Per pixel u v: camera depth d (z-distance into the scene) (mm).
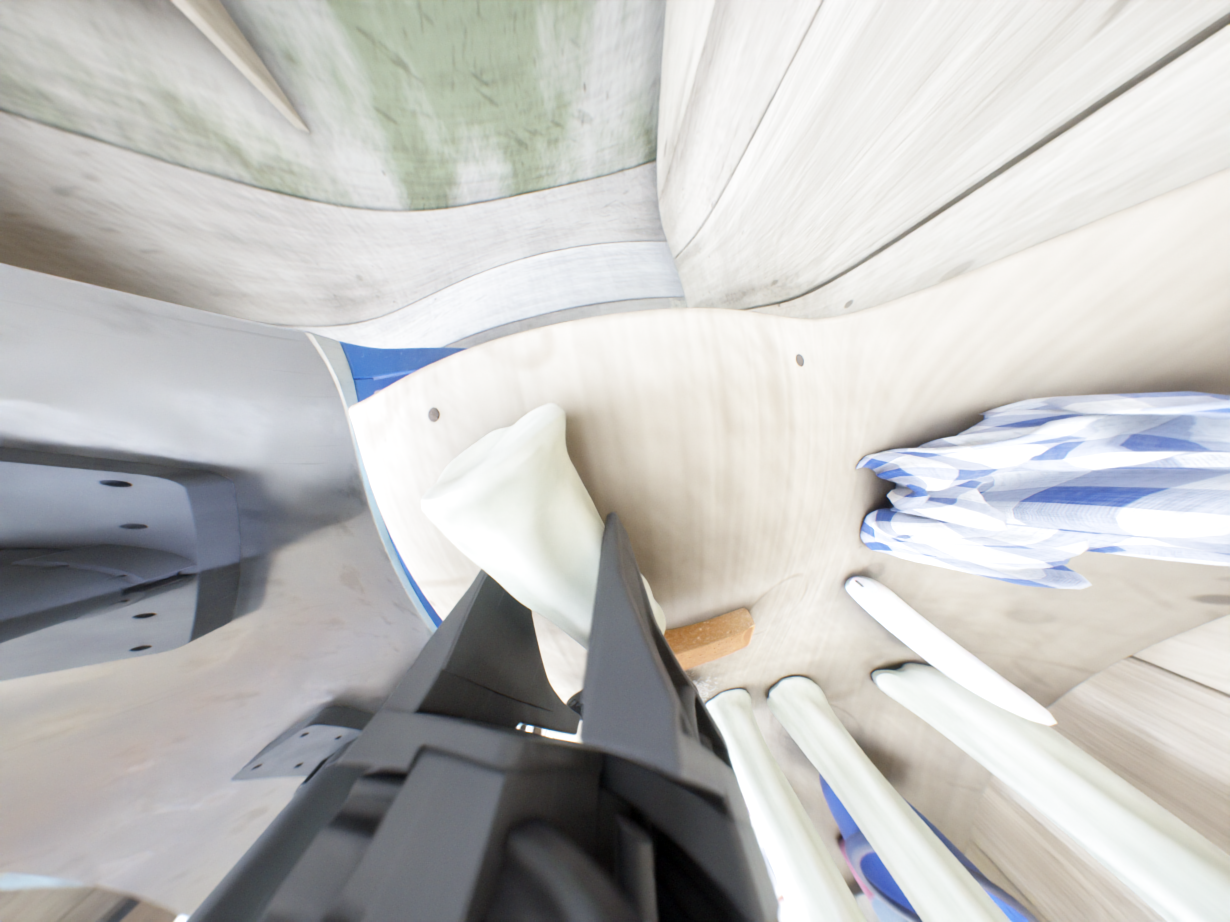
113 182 709
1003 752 187
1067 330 110
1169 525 112
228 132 665
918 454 118
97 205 724
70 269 767
